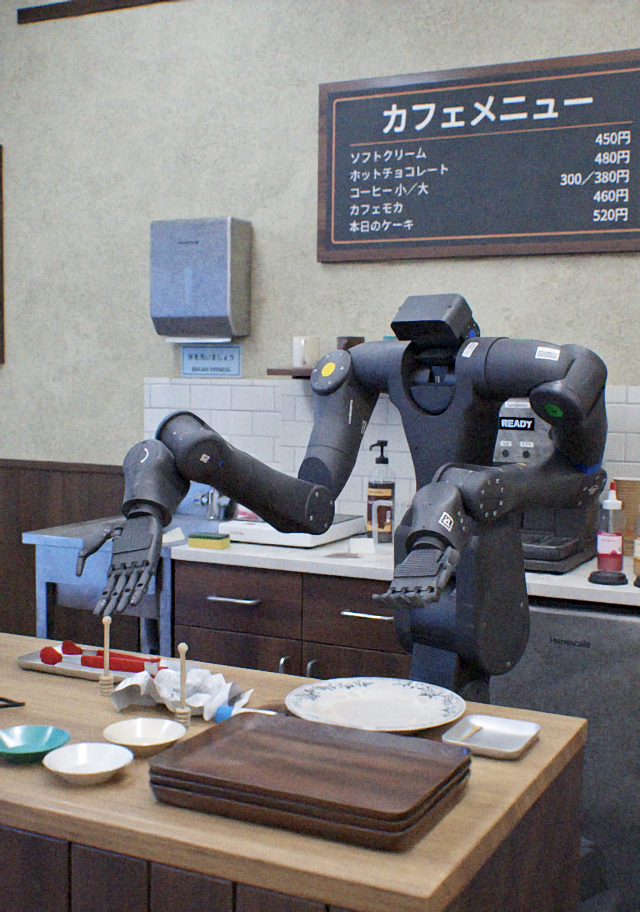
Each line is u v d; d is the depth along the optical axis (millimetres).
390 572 2707
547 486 1949
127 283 3713
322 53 3348
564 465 1996
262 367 3512
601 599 2487
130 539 1754
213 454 1824
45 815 1219
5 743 1394
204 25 3518
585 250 3024
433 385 1997
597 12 2990
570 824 1497
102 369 3782
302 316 3438
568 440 1936
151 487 1776
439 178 3189
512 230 3107
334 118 3319
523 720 1543
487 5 3119
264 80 3439
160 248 3490
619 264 3010
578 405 1801
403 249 3253
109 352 3765
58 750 1340
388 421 3324
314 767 1280
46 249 3851
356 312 3358
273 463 3505
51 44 3781
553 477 1963
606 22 2982
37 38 3805
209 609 2960
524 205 3088
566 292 3078
